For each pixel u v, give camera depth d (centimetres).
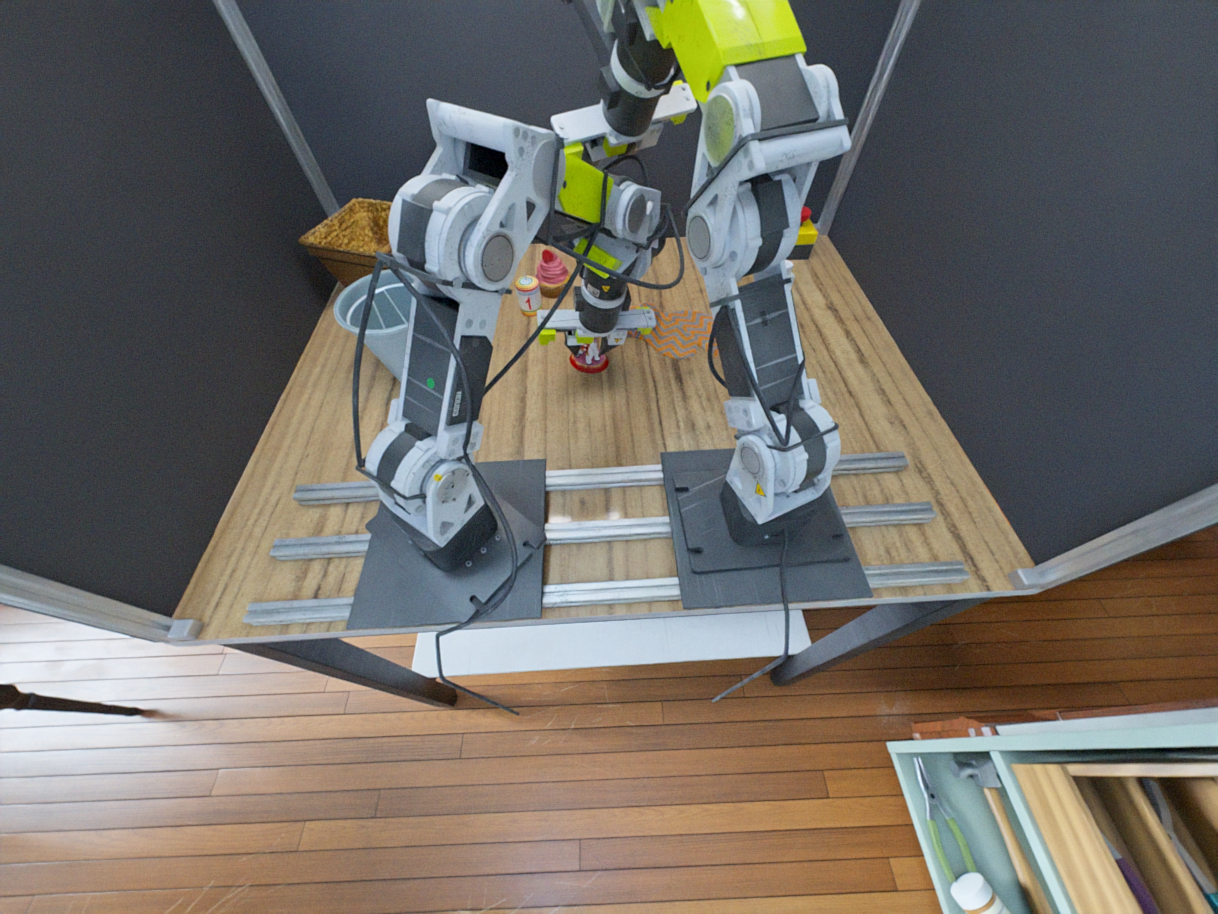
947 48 58.9
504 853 103.4
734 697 120.9
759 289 36.7
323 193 79.3
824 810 106.9
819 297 79.6
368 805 108.9
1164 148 37.5
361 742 116.4
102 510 42.8
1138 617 131.0
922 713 118.0
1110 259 41.8
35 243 38.7
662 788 109.8
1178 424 37.6
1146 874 55.9
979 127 54.8
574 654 105.9
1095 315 43.3
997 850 80.5
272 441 63.0
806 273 83.9
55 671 127.6
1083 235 44.0
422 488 38.5
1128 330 40.7
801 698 120.5
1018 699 119.4
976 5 54.3
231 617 49.0
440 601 46.1
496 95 70.6
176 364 51.2
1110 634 128.4
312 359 72.6
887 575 48.4
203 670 127.1
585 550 52.8
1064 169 45.4
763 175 33.1
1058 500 47.8
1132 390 40.6
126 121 47.1
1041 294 48.4
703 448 61.0
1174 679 121.6
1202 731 42.1
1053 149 46.3
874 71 70.8
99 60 44.7
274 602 47.8
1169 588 135.6
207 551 53.6
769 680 123.1
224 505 56.6
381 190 81.2
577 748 114.9
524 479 55.5
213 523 54.8
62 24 41.7
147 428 47.5
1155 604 133.0
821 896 98.4
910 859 101.6
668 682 123.3
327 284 81.3
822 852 102.5
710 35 27.9
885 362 69.9
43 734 118.7
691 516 51.2
